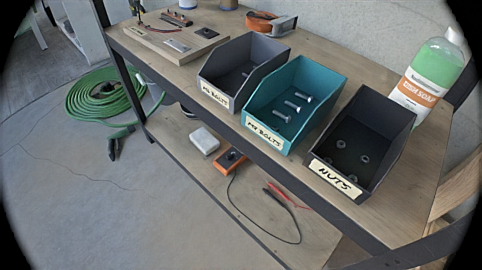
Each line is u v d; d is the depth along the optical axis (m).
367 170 0.325
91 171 0.902
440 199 0.549
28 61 1.441
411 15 0.451
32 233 0.708
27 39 1.703
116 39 0.555
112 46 0.602
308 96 0.429
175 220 0.797
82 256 0.687
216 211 0.827
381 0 0.480
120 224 0.772
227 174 0.780
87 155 0.952
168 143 0.871
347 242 0.769
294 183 0.330
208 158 0.835
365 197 0.273
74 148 0.972
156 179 0.898
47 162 0.913
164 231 0.769
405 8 0.452
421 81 0.308
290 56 0.529
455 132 0.510
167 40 0.513
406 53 0.504
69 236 0.725
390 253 0.255
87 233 0.739
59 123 1.065
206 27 0.571
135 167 0.929
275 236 0.665
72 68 1.371
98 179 0.881
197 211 0.823
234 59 0.458
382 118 0.355
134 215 0.798
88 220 0.770
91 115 1.079
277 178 0.359
